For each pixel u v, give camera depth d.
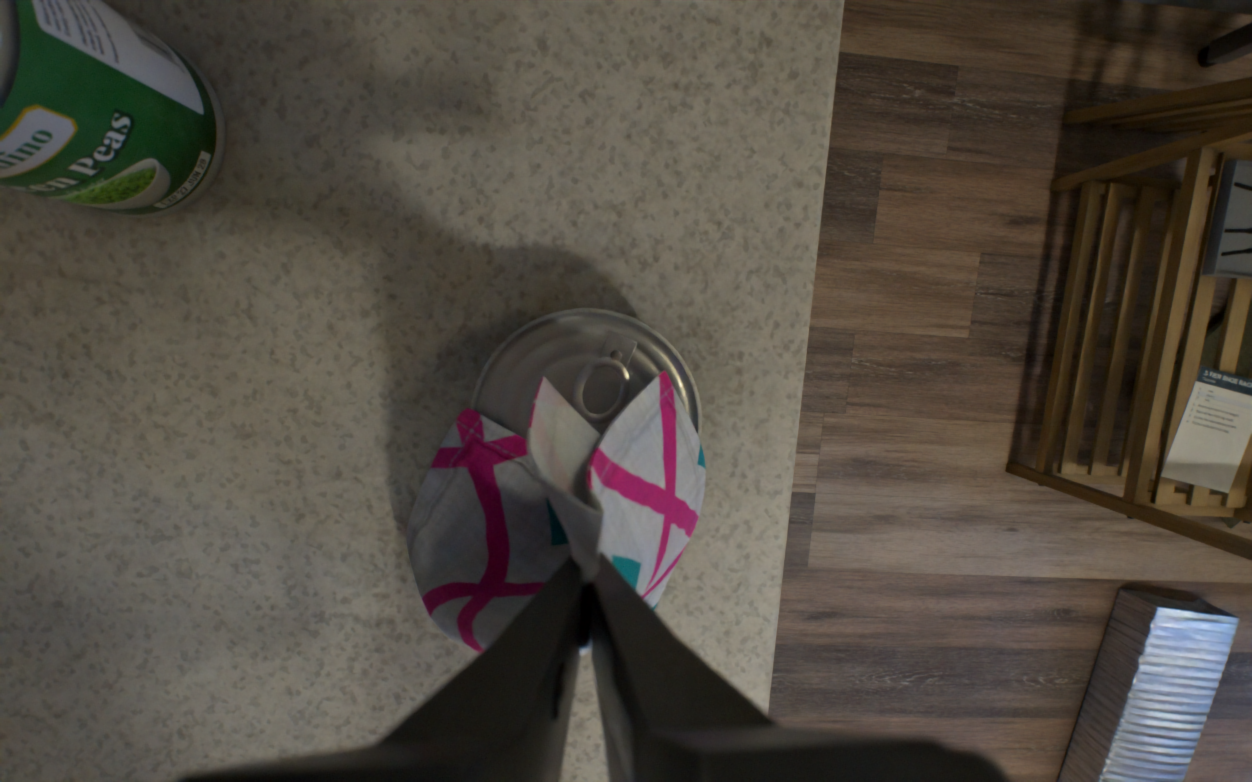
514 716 0.067
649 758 0.064
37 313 0.216
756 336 0.241
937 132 1.145
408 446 0.235
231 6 0.207
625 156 0.226
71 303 0.217
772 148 0.230
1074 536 1.301
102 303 0.218
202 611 0.238
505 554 0.206
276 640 0.242
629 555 0.144
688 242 0.233
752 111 0.228
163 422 0.226
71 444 0.224
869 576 1.273
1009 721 1.358
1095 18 1.139
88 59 0.155
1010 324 1.216
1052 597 1.319
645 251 0.232
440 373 0.232
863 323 1.188
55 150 0.158
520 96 0.220
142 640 0.238
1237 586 1.357
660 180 0.229
